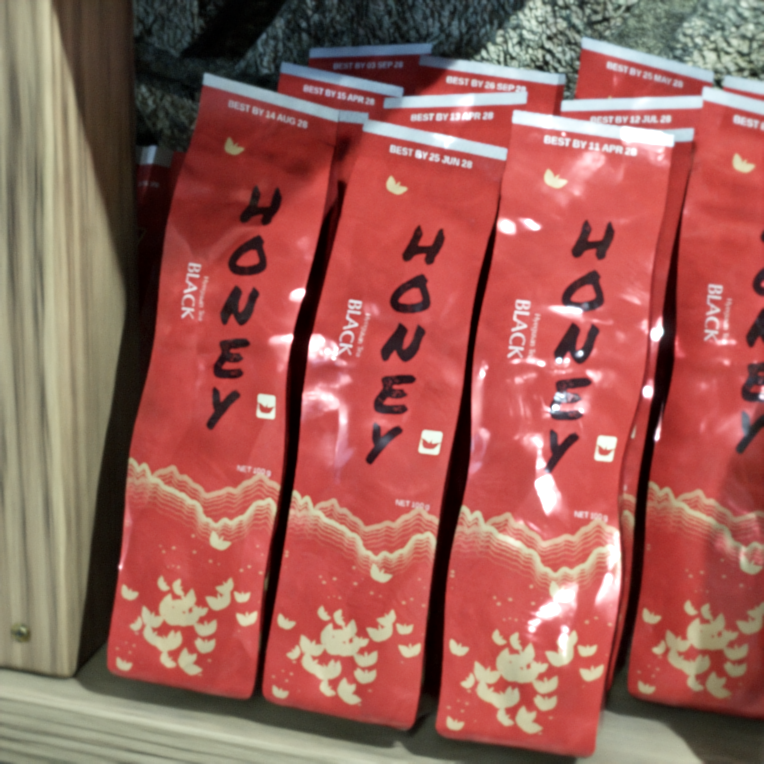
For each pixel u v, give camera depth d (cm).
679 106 80.0
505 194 70.7
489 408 68.7
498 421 68.5
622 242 69.6
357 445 69.5
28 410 70.7
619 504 71.1
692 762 70.4
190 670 71.8
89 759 74.1
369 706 69.6
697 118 79.7
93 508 74.8
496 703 68.4
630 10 86.6
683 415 71.6
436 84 82.6
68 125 67.7
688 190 73.3
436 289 69.9
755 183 72.4
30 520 72.5
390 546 69.4
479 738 68.6
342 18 90.2
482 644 68.3
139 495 72.4
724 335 71.3
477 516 68.7
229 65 95.4
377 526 69.5
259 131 74.1
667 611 72.1
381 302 70.3
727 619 71.4
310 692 70.4
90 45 68.7
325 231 74.3
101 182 71.4
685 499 71.7
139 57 96.9
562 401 67.9
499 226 70.2
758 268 71.3
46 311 68.9
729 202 72.6
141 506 72.4
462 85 82.4
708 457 71.3
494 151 71.3
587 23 86.8
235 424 71.3
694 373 71.6
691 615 71.6
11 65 65.8
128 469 72.7
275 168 73.0
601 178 71.0
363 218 71.9
